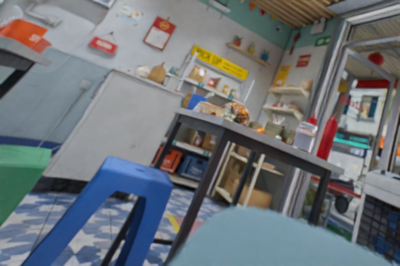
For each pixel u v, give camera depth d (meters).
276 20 5.015
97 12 3.742
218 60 4.388
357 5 3.701
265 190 3.665
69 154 2.416
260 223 0.325
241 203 3.256
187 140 3.945
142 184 1.223
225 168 3.948
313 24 4.659
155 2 4.083
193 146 3.797
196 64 4.265
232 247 0.287
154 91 2.740
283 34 5.055
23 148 1.176
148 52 3.972
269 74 4.837
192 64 4.237
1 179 0.980
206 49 4.360
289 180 3.366
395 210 2.175
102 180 1.173
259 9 4.873
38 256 1.092
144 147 2.656
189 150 4.097
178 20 4.207
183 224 1.026
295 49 4.747
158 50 4.035
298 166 1.266
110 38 3.777
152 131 2.699
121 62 3.807
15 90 3.354
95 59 3.679
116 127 2.569
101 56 3.711
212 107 1.434
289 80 4.439
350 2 3.694
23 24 1.218
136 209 1.567
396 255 1.918
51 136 3.435
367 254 0.343
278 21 5.032
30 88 3.398
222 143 1.109
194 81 3.860
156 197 1.234
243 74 4.563
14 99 3.346
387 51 4.670
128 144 2.600
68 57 3.533
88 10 3.701
